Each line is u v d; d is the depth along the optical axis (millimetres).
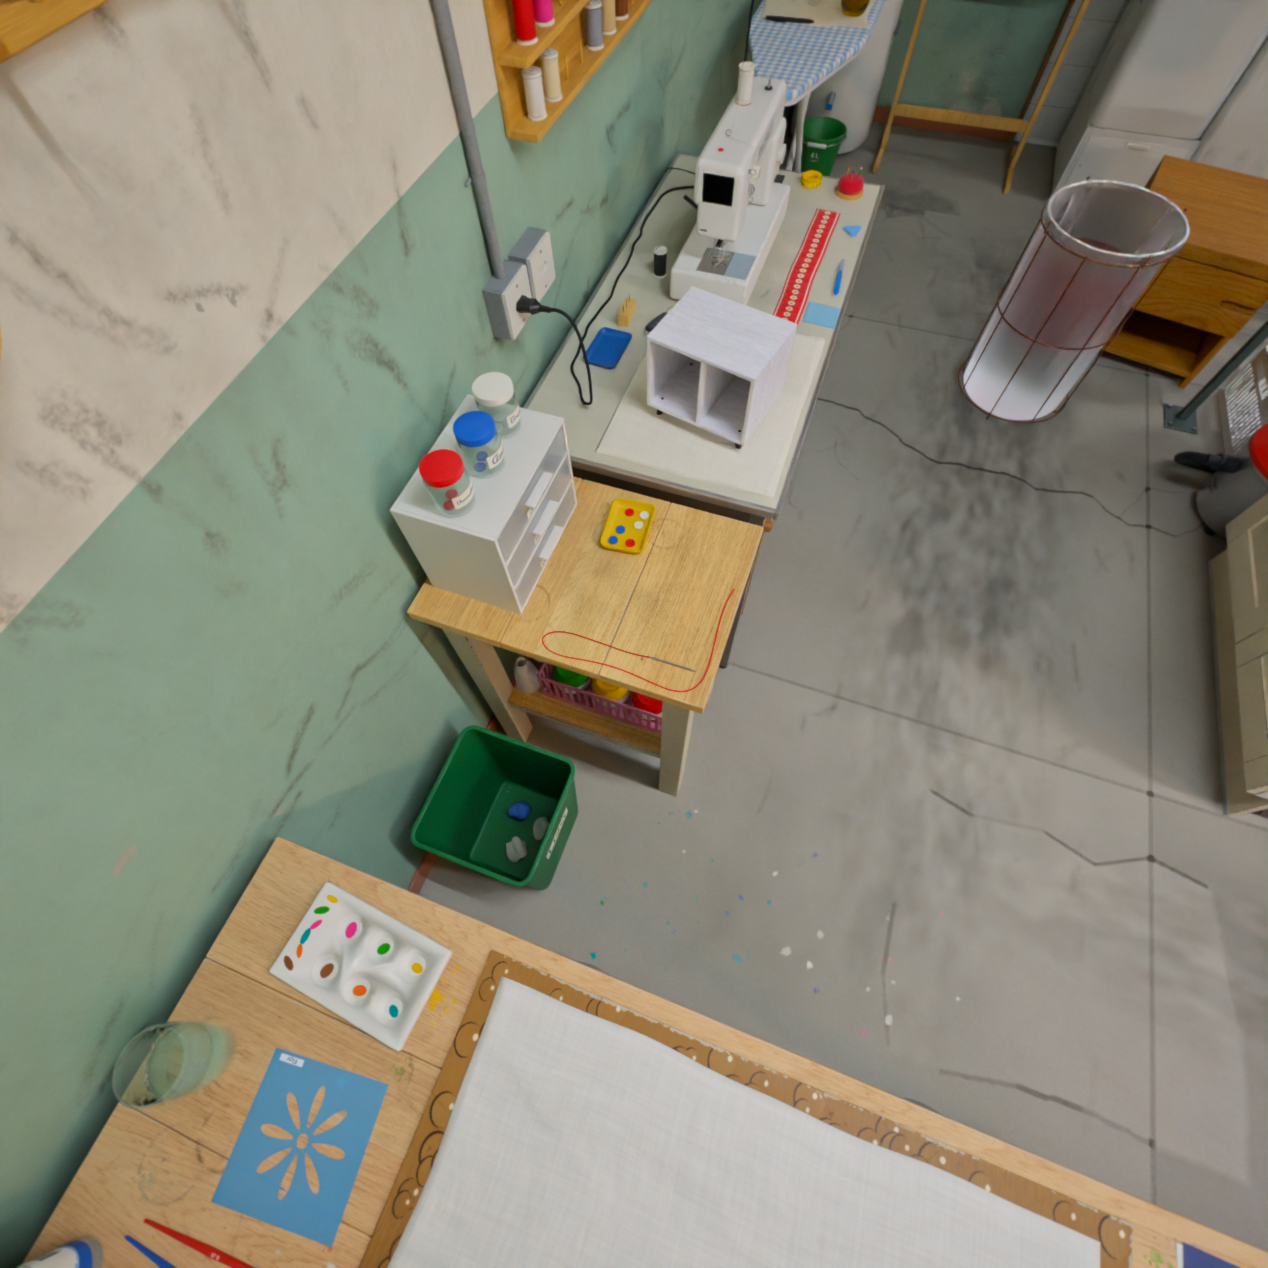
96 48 475
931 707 1731
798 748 1690
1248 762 1471
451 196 910
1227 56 2258
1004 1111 1317
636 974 1455
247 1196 712
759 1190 697
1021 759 1658
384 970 802
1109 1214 680
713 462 1191
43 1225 757
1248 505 1818
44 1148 725
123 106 502
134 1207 711
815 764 1668
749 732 1714
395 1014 787
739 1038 768
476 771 1488
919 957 1453
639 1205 694
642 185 1591
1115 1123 1303
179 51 528
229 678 781
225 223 608
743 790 1642
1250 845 1543
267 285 670
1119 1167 1270
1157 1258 666
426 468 856
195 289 599
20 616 540
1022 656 1793
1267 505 1660
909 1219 682
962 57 2860
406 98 776
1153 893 1500
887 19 2577
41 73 450
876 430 2208
